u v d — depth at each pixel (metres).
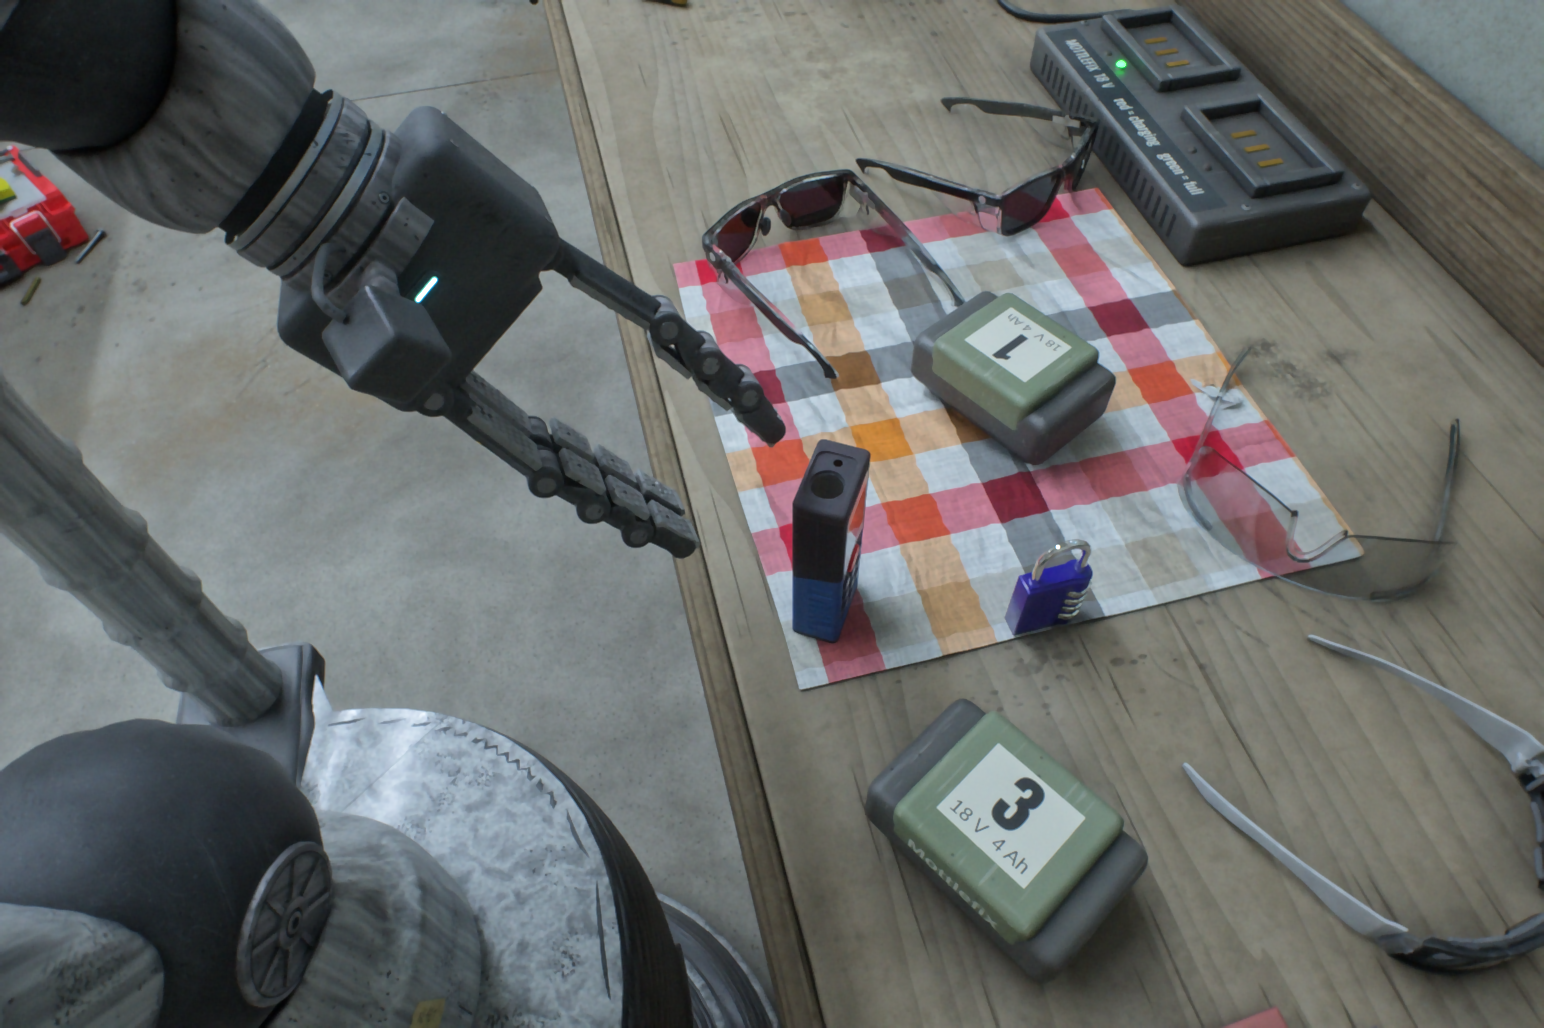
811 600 0.535
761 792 0.519
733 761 0.529
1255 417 0.662
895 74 0.923
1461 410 0.665
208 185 0.295
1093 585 0.586
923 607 0.579
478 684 1.531
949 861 0.437
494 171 0.341
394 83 2.552
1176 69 0.846
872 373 0.693
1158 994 0.457
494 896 0.530
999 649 0.565
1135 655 0.561
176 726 0.354
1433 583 0.585
